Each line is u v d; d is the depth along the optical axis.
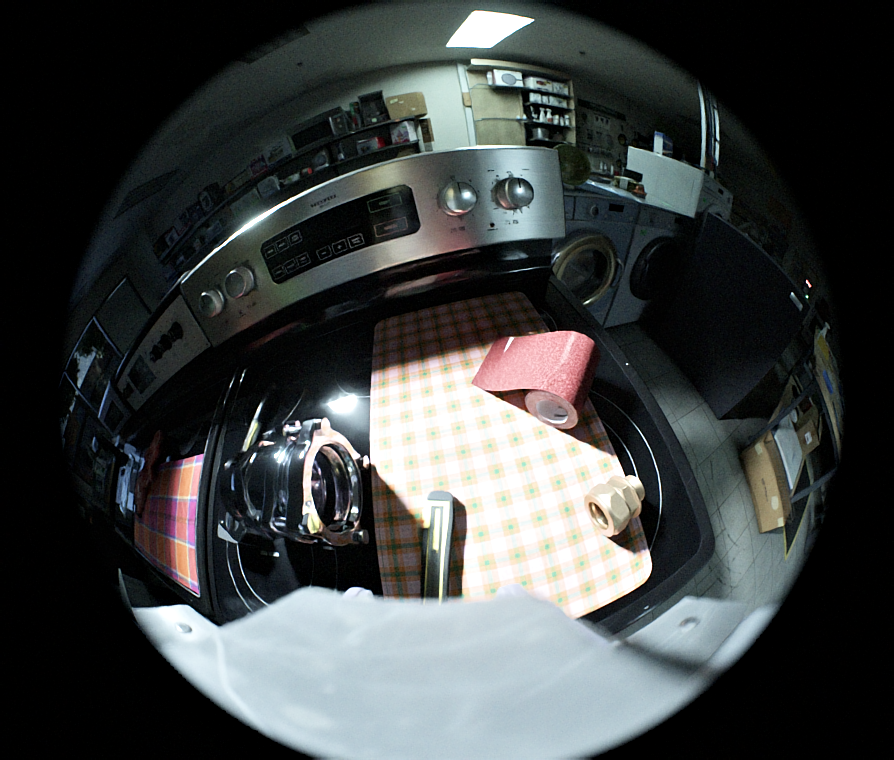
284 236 0.270
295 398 0.343
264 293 0.318
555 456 0.238
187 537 0.195
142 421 0.408
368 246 0.318
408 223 0.308
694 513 0.159
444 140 2.209
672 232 0.869
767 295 0.378
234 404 0.363
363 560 0.201
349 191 0.256
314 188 0.244
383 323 0.408
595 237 0.882
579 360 0.230
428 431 0.277
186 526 0.208
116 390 0.239
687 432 0.994
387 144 2.105
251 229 0.241
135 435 0.408
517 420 0.269
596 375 0.291
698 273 0.826
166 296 0.232
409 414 0.294
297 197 0.238
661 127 1.362
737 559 0.407
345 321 0.434
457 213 0.290
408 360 0.346
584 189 0.796
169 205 1.036
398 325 0.397
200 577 0.154
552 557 0.180
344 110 1.408
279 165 1.593
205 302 0.258
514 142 2.244
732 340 0.735
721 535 0.571
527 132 2.107
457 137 2.190
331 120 1.368
